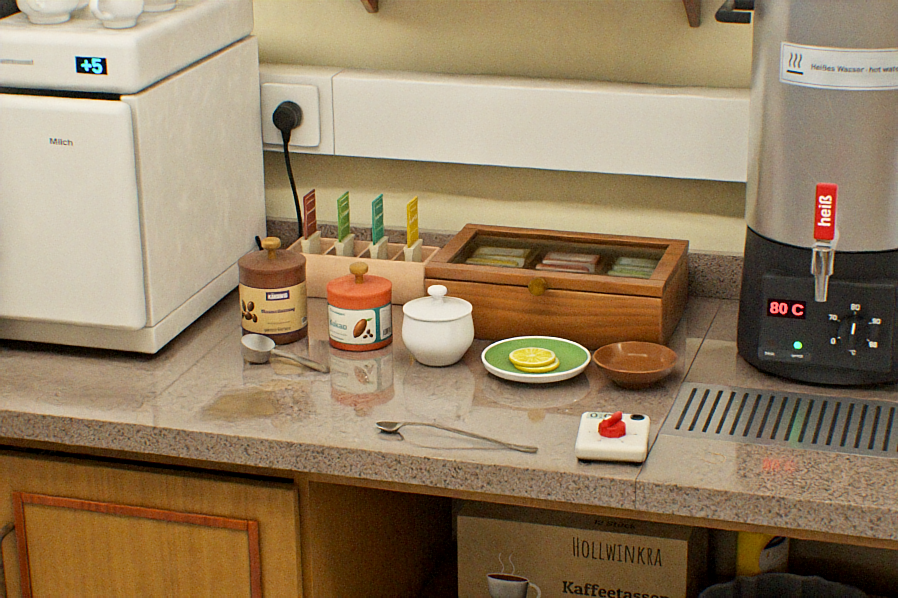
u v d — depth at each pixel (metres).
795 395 2.159
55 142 2.185
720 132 2.401
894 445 2.023
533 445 2.034
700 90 2.427
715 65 2.440
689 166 2.428
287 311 2.321
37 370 2.263
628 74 2.478
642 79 2.475
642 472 1.965
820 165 2.092
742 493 1.918
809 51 2.058
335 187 2.656
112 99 2.492
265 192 2.690
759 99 2.139
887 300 2.109
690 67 2.451
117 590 2.209
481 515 2.417
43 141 2.190
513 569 2.423
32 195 2.218
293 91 2.544
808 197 2.110
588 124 2.449
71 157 2.186
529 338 2.290
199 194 2.366
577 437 2.006
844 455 1.999
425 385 2.201
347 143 2.557
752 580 2.394
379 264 2.456
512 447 2.024
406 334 2.248
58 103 2.172
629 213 2.542
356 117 2.540
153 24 2.224
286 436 2.066
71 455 2.582
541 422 2.094
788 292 2.140
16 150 2.204
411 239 2.460
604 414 2.056
